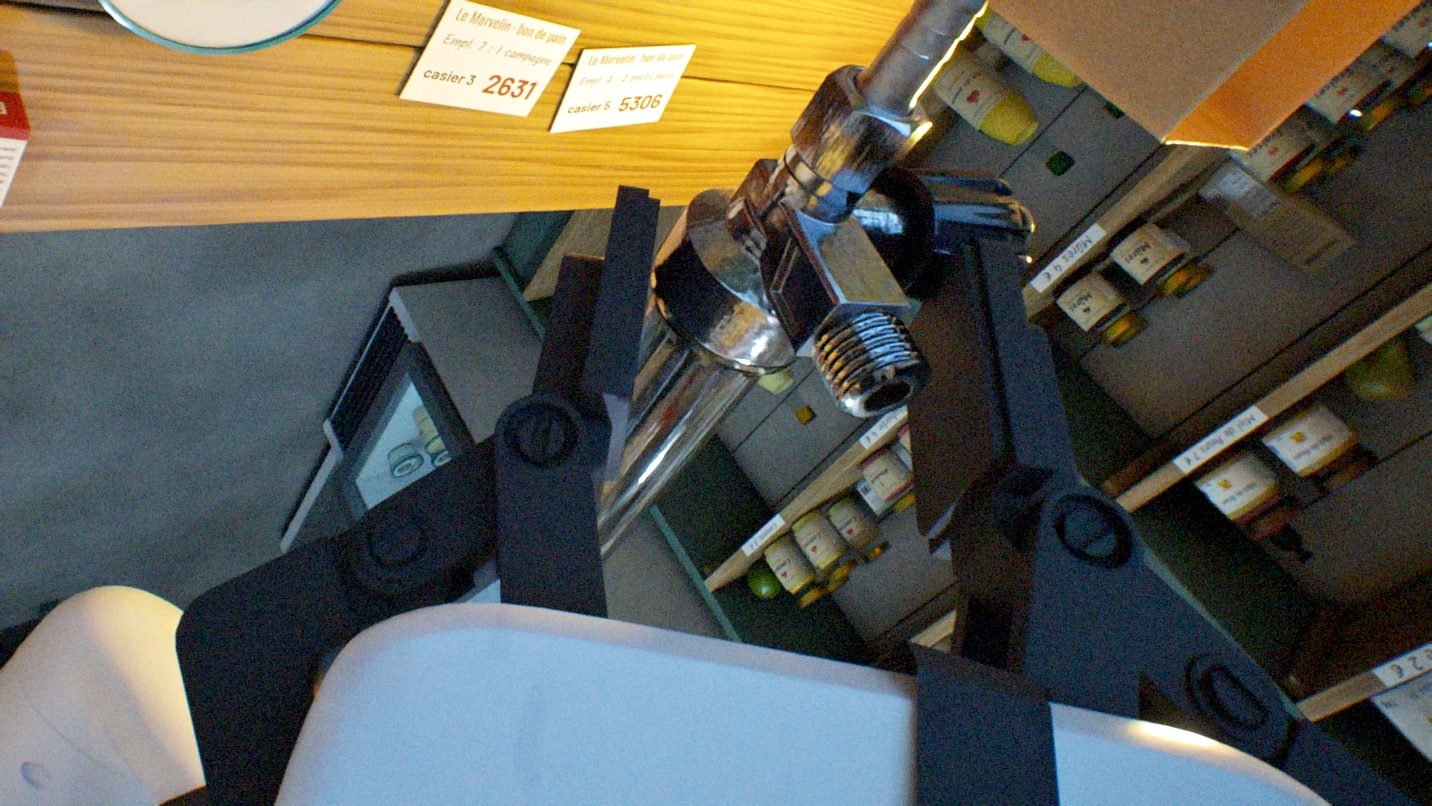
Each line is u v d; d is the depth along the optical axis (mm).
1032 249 1660
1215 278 1452
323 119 499
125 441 2148
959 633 122
